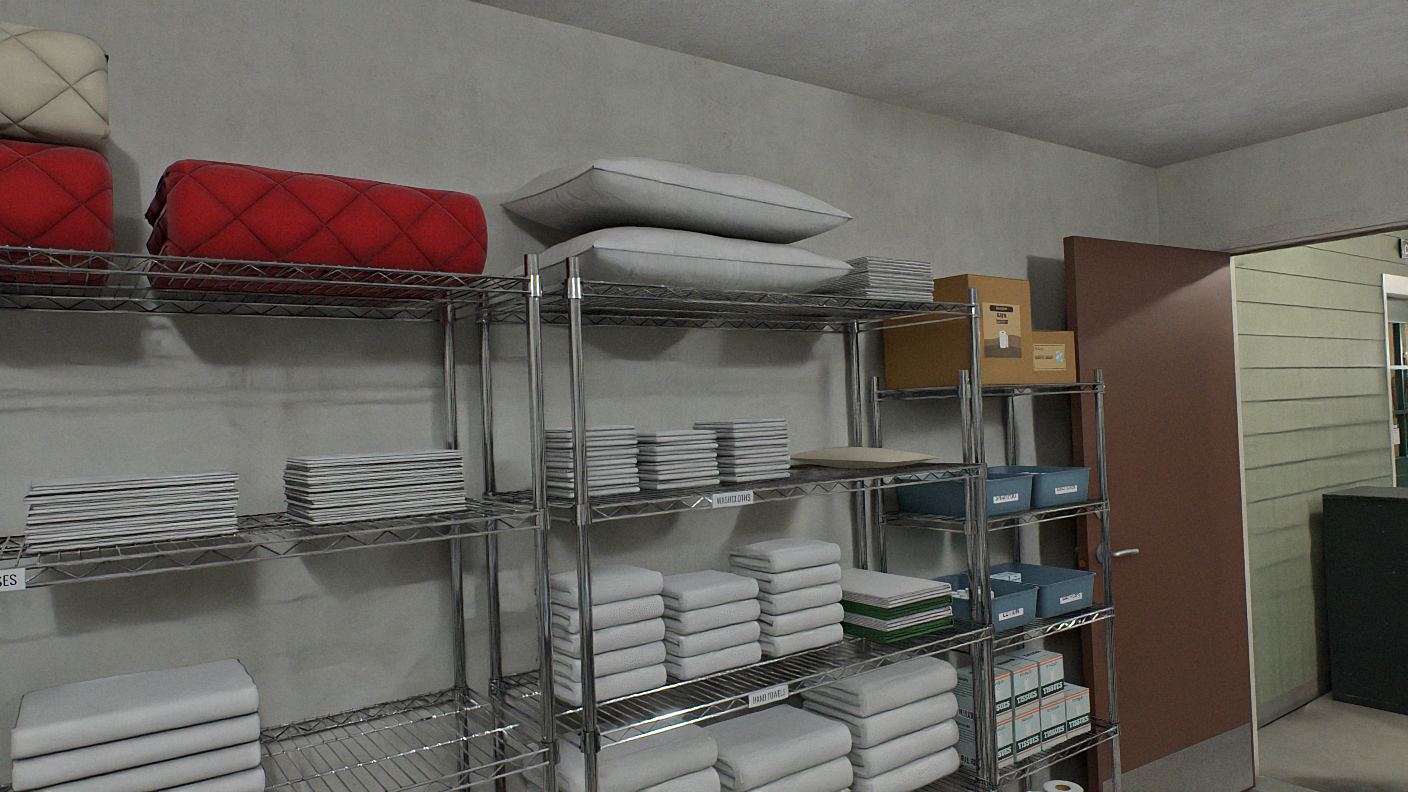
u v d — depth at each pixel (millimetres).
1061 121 3008
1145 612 3086
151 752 1280
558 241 2085
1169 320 3220
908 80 2571
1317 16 2240
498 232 1999
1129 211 3550
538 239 2055
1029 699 2522
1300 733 3956
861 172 2677
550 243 2073
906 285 2202
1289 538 4298
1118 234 3497
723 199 1816
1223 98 2838
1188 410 3263
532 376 1545
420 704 1781
